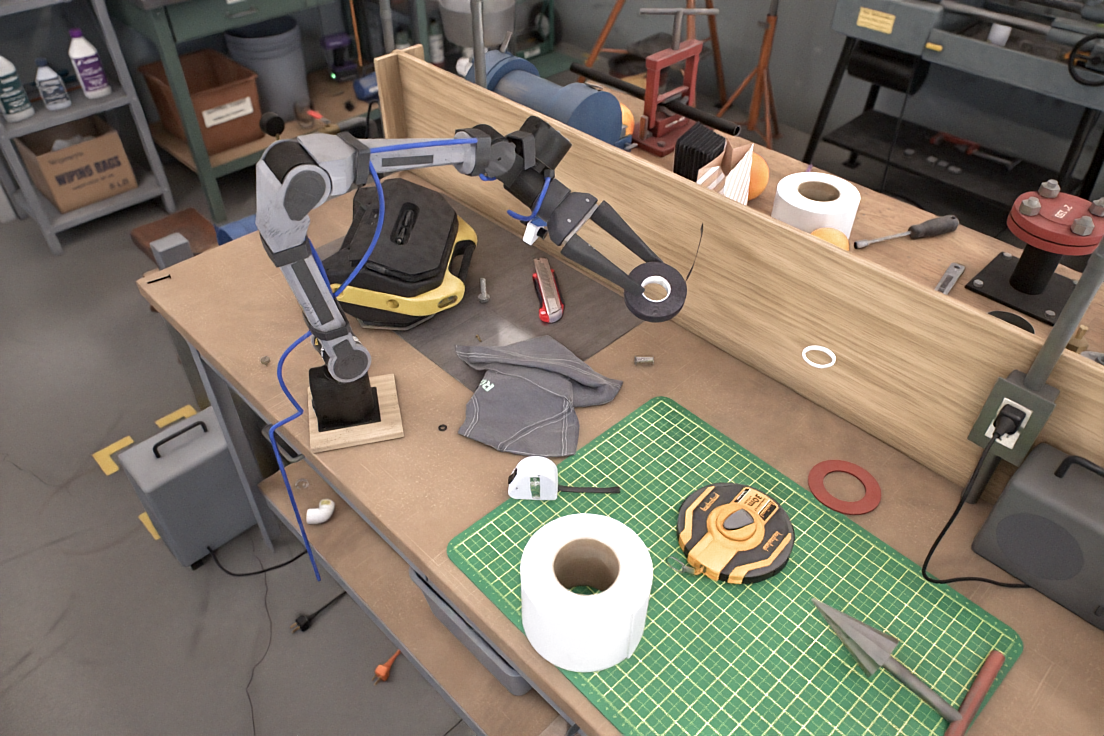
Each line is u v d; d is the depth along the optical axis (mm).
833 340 1212
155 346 2693
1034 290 1445
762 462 1195
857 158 3716
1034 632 995
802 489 1158
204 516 1978
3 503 2199
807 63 3730
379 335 1414
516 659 981
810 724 905
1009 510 1004
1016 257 1540
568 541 959
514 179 1136
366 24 3941
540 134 1123
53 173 2991
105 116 3327
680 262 1367
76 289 2927
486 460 1199
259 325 1432
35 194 2923
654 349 1391
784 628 994
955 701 926
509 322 1439
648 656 965
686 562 1064
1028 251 1419
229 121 3203
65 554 2078
